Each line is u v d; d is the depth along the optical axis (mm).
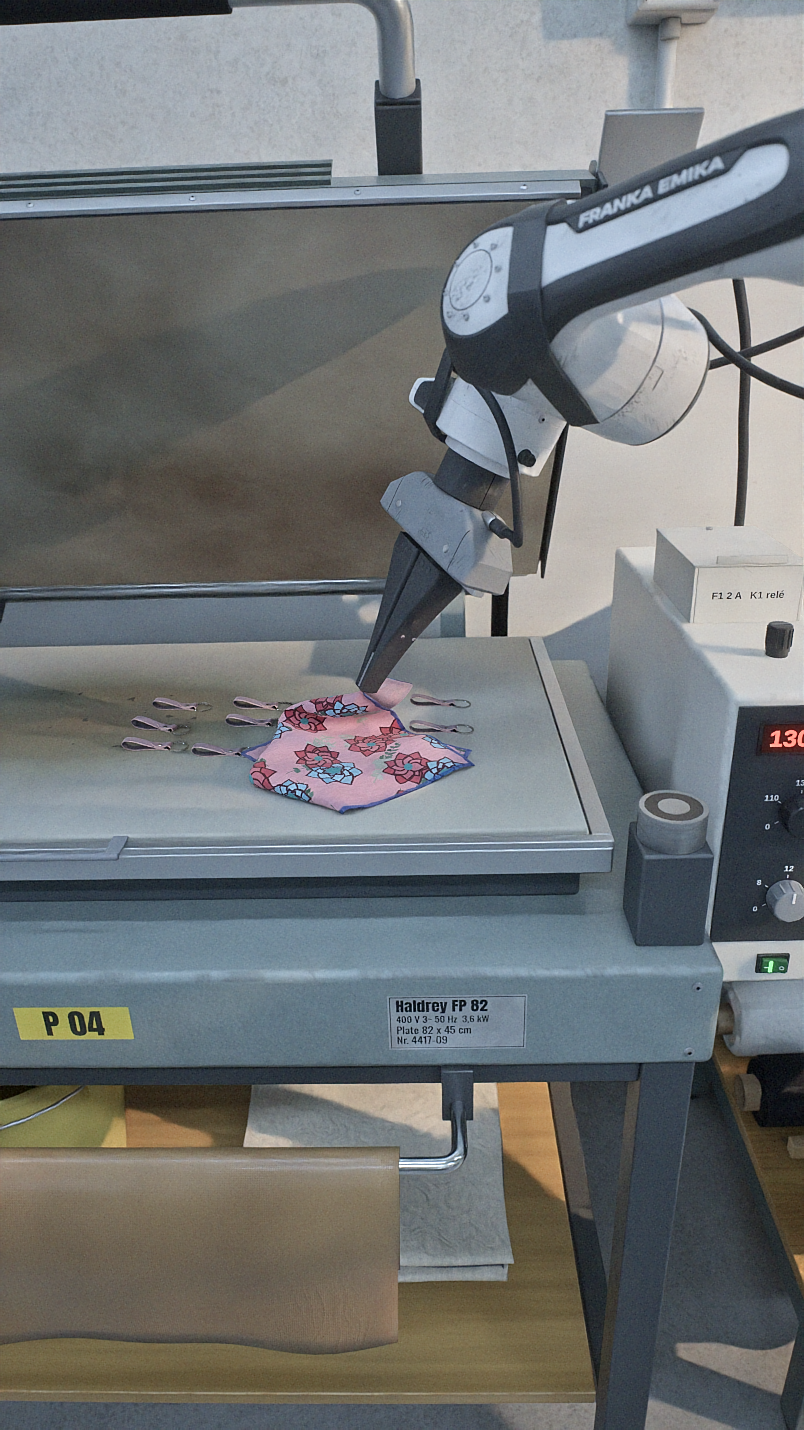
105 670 1023
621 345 546
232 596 1148
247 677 991
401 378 810
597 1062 689
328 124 1058
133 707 925
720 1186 1387
